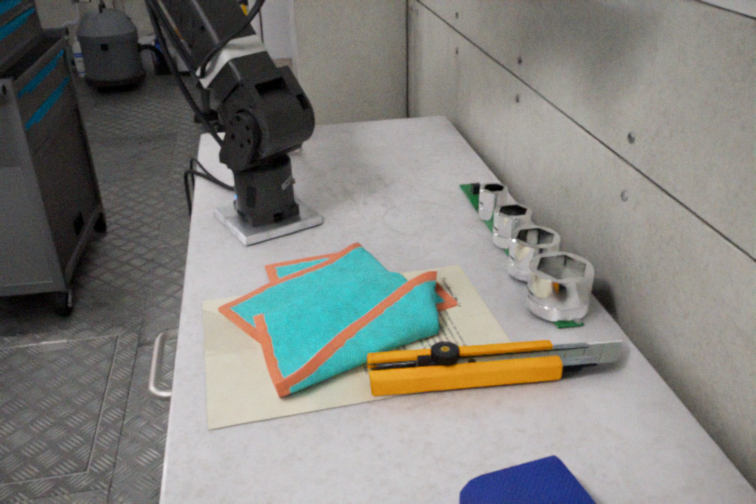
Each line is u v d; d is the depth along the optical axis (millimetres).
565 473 420
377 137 1006
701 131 480
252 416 509
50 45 2404
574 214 694
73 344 2172
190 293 656
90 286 2466
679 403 514
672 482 450
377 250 720
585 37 631
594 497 441
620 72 578
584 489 409
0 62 2098
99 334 2215
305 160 936
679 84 499
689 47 483
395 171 898
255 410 514
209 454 479
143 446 1791
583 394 524
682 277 521
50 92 2332
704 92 472
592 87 628
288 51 1563
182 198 3086
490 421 501
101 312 2323
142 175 3318
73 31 5087
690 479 452
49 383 2013
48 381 2021
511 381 530
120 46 4364
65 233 2368
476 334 589
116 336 2204
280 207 751
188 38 711
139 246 2712
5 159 2071
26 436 1830
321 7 1290
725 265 470
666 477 454
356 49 1336
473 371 523
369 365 537
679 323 532
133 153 3567
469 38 966
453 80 1067
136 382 2010
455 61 1046
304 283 656
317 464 469
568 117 688
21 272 2241
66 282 2295
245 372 552
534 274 595
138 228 2844
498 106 880
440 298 634
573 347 550
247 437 492
